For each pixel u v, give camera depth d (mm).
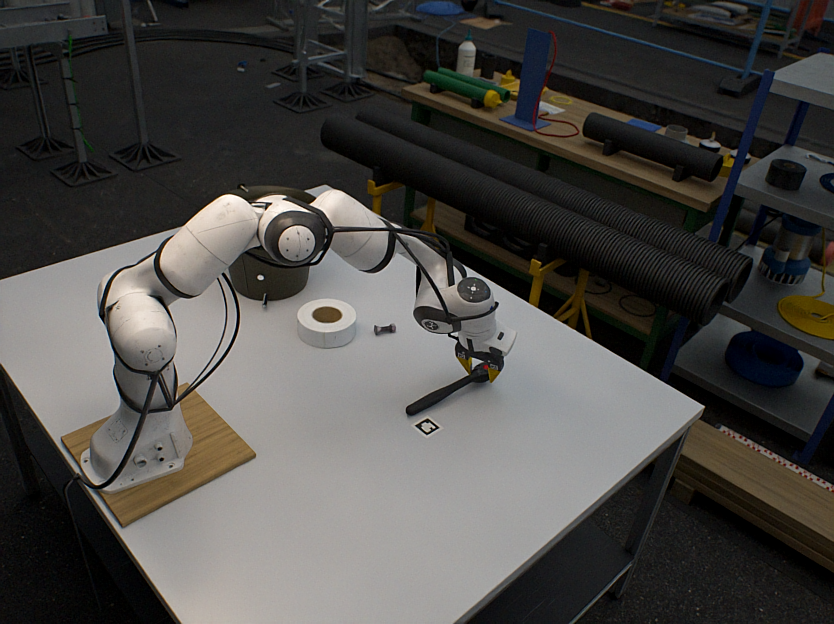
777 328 2695
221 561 1324
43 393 1651
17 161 4503
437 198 2966
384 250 1440
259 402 1688
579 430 1699
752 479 2462
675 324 3231
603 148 2973
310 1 5397
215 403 1673
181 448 1488
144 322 1254
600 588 2003
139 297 1308
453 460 1585
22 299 1947
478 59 7768
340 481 1509
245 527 1392
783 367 2999
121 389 1386
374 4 8372
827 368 3047
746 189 2579
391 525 1425
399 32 8377
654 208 2945
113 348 1273
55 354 1769
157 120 5263
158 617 1822
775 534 2394
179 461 1486
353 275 2188
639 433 1707
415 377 1811
